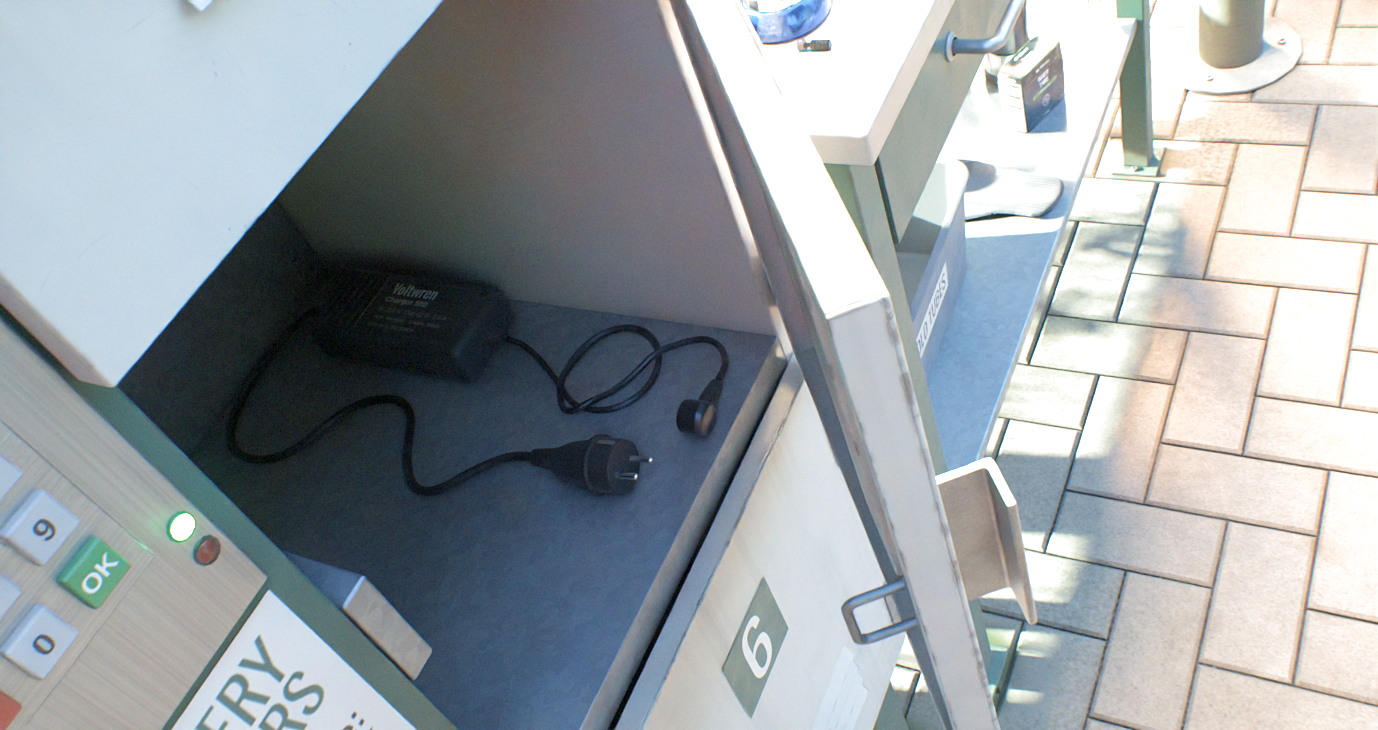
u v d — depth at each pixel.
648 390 0.868
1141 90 1.799
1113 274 1.792
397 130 0.867
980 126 1.660
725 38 0.420
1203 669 1.373
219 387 0.993
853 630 0.486
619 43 0.704
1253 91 1.962
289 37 0.426
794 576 0.900
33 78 0.348
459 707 0.740
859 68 0.850
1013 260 1.480
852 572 1.009
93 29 0.362
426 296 0.948
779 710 0.909
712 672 0.798
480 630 0.774
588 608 0.760
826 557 0.952
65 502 0.392
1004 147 1.618
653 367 0.882
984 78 1.726
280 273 1.031
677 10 0.670
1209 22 1.952
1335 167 1.797
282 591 0.489
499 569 0.802
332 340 0.965
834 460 0.939
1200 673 1.371
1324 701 1.311
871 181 0.900
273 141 0.426
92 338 0.375
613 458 0.789
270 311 1.027
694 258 0.836
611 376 0.889
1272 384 1.587
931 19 0.878
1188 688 1.366
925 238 1.503
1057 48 1.587
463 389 0.928
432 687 0.756
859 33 0.877
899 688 1.467
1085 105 1.624
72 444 0.393
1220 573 1.442
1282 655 1.356
